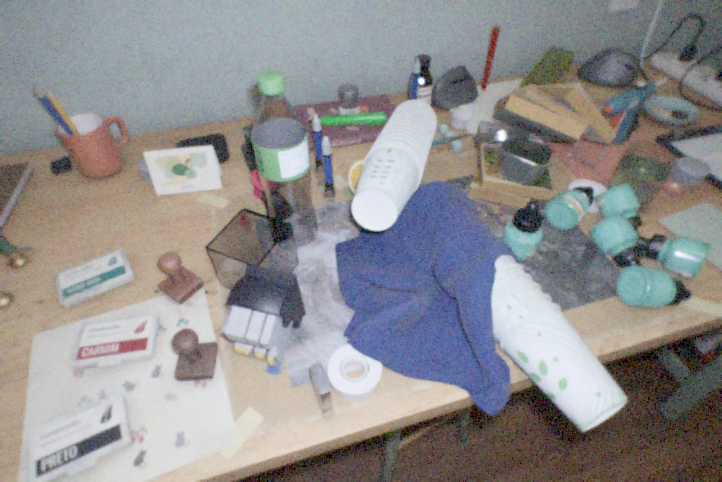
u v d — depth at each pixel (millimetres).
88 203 702
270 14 777
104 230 659
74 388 485
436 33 894
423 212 570
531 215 570
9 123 777
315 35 826
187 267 608
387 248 593
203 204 699
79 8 690
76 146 691
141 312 555
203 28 762
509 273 494
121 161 760
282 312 462
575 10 950
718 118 868
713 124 852
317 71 876
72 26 703
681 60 969
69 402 474
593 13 968
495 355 471
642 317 545
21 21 679
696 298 565
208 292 578
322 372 436
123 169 764
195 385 487
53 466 416
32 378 494
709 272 595
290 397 477
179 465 430
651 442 1161
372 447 1158
